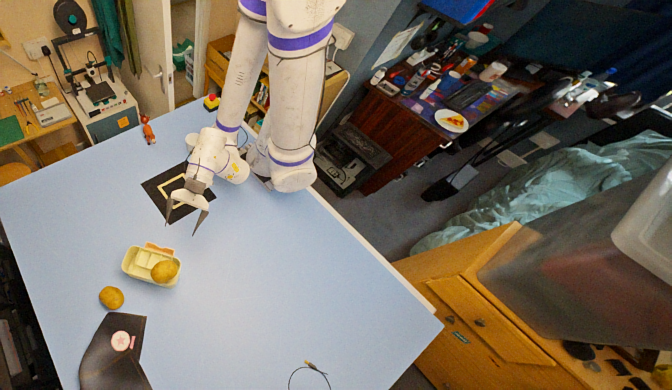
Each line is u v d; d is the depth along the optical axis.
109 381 0.829
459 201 2.196
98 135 1.799
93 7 1.422
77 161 1.241
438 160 2.401
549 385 0.988
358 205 2.148
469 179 1.988
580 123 1.967
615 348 0.910
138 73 1.408
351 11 1.431
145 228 1.089
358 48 1.492
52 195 1.150
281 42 0.504
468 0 1.206
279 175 0.900
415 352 0.901
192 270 1.012
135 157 1.263
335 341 0.909
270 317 0.940
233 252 1.051
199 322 0.925
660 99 1.749
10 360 1.256
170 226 1.097
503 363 1.097
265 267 1.026
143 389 0.826
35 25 1.447
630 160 1.634
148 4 1.093
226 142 0.935
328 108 1.844
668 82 1.592
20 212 1.107
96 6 1.367
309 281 1.005
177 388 0.832
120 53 1.619
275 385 0.844
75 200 1.142
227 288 0.984
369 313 0.956
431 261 1.378
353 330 0.928
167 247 0.999
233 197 1.173
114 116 1.749
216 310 0.946
